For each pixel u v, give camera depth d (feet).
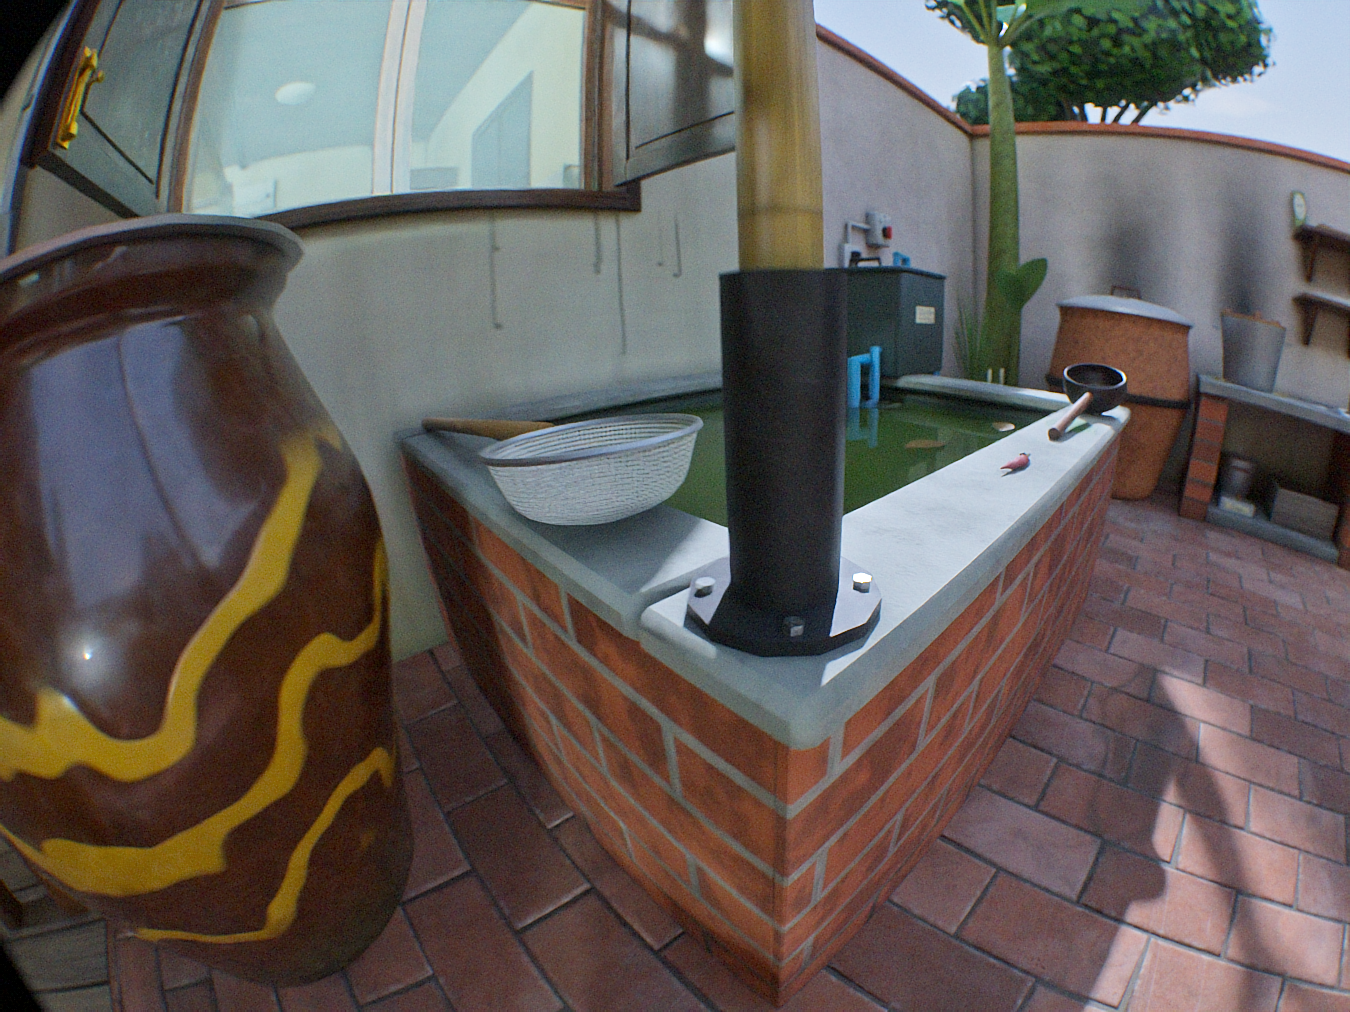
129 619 0.499
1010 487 1.438
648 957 1.455
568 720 1.538
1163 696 2.488
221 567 0.735
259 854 0.749
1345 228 3.017
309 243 2.003
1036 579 1.714
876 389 3.993
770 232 0.629
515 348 3.174
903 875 1.686
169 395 0.648
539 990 1.271
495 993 1.223
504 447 1.270
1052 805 1.969
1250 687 2.350
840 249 5.152
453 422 2.080
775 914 0.972
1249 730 2.036
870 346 3.967
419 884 1.600
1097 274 6.256
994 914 1.523
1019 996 1.171
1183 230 5.031
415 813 1.952
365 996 1.041
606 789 1.510
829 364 0.685
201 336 0.750
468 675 2.986
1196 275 5.144
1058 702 2.610
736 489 0.771
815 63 0.551
